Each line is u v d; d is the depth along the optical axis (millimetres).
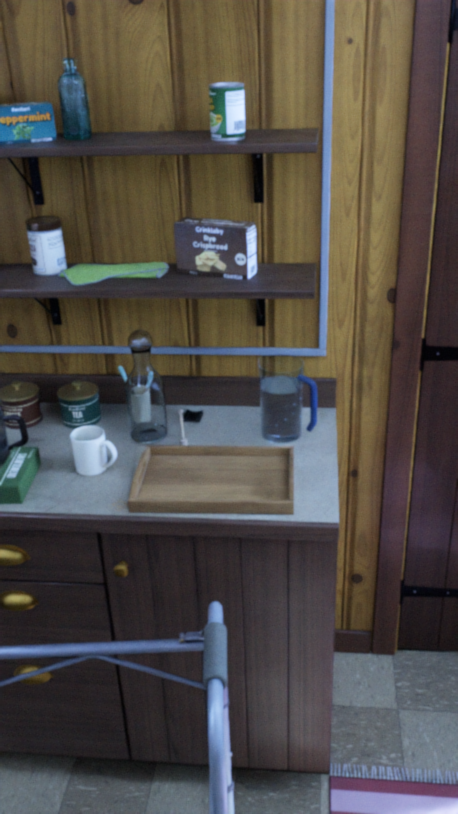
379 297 1944
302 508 1671
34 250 1873
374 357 2021
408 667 2430
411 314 1939
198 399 2108
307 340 2018
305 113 1760
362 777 2090
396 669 2424
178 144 1620
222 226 1776
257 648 1818
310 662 1822
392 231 1864
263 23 1687
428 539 2275
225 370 2083
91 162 1863
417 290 1909
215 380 2076
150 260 1961
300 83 1732
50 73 1777
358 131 1767
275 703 1897
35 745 2064
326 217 1851
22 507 1708
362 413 2100
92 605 1809
